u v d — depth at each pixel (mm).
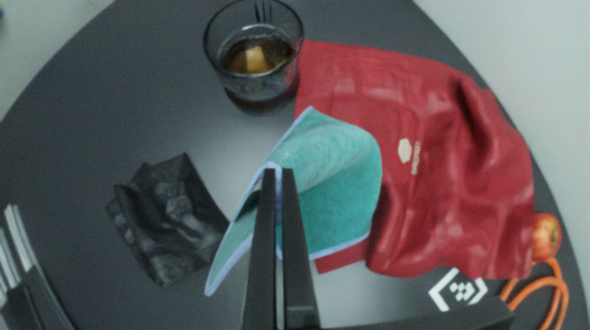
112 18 312
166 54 304
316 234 272
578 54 162
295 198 85
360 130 217
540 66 221
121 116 289
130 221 224
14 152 273
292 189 91
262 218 72
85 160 279
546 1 162
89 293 253
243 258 272
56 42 749
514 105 293
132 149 284
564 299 254
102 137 284
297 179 131
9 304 203
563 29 164
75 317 246
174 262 216
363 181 248
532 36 207
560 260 283
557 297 263
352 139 194
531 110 269
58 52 301
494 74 295
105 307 252
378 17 324
